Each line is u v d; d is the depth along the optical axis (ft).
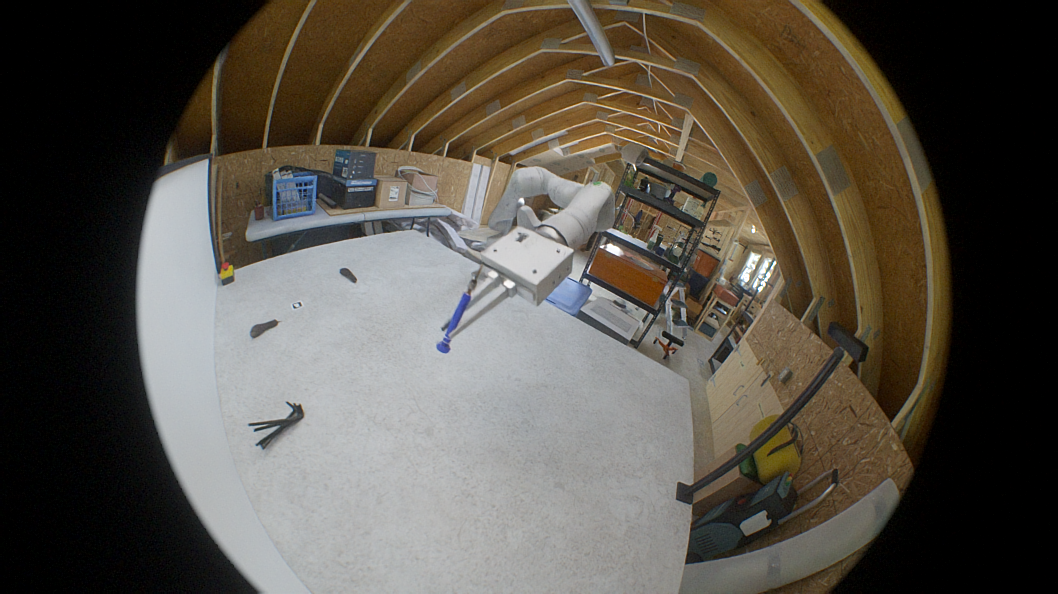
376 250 3.448
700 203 17.598
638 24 3.036
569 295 6.961
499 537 0.984
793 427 2.381
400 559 0.632
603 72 6.432
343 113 4.689
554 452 1.682
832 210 2.159
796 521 1.088
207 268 0.787
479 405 1.858
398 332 2.197
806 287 4.574
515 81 6.552
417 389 1.750
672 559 0.917
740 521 1.689
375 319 2.203
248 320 1.224
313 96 3.071
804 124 1.440
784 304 5.245
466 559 0.791
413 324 2.384
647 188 6.718
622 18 3.094
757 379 4.544
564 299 6.617
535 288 0.992
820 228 2.850
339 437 1.093
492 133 9.995
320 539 0.453
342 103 4.199
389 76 4.183
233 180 2.078
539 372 2.450
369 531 0.692
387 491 0.974
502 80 6.334
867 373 1.527
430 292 3.007
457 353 2.281
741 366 5.630
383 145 8.061
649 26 2.952
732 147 4.681
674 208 6.215
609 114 9.090
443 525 0.940
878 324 1.324
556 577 0.800
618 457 1.773
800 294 4.777
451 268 3.791
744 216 10.149
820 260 3.057
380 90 4.613
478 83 5.497
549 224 1.178
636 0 1.698
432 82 5.337
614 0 1.784
